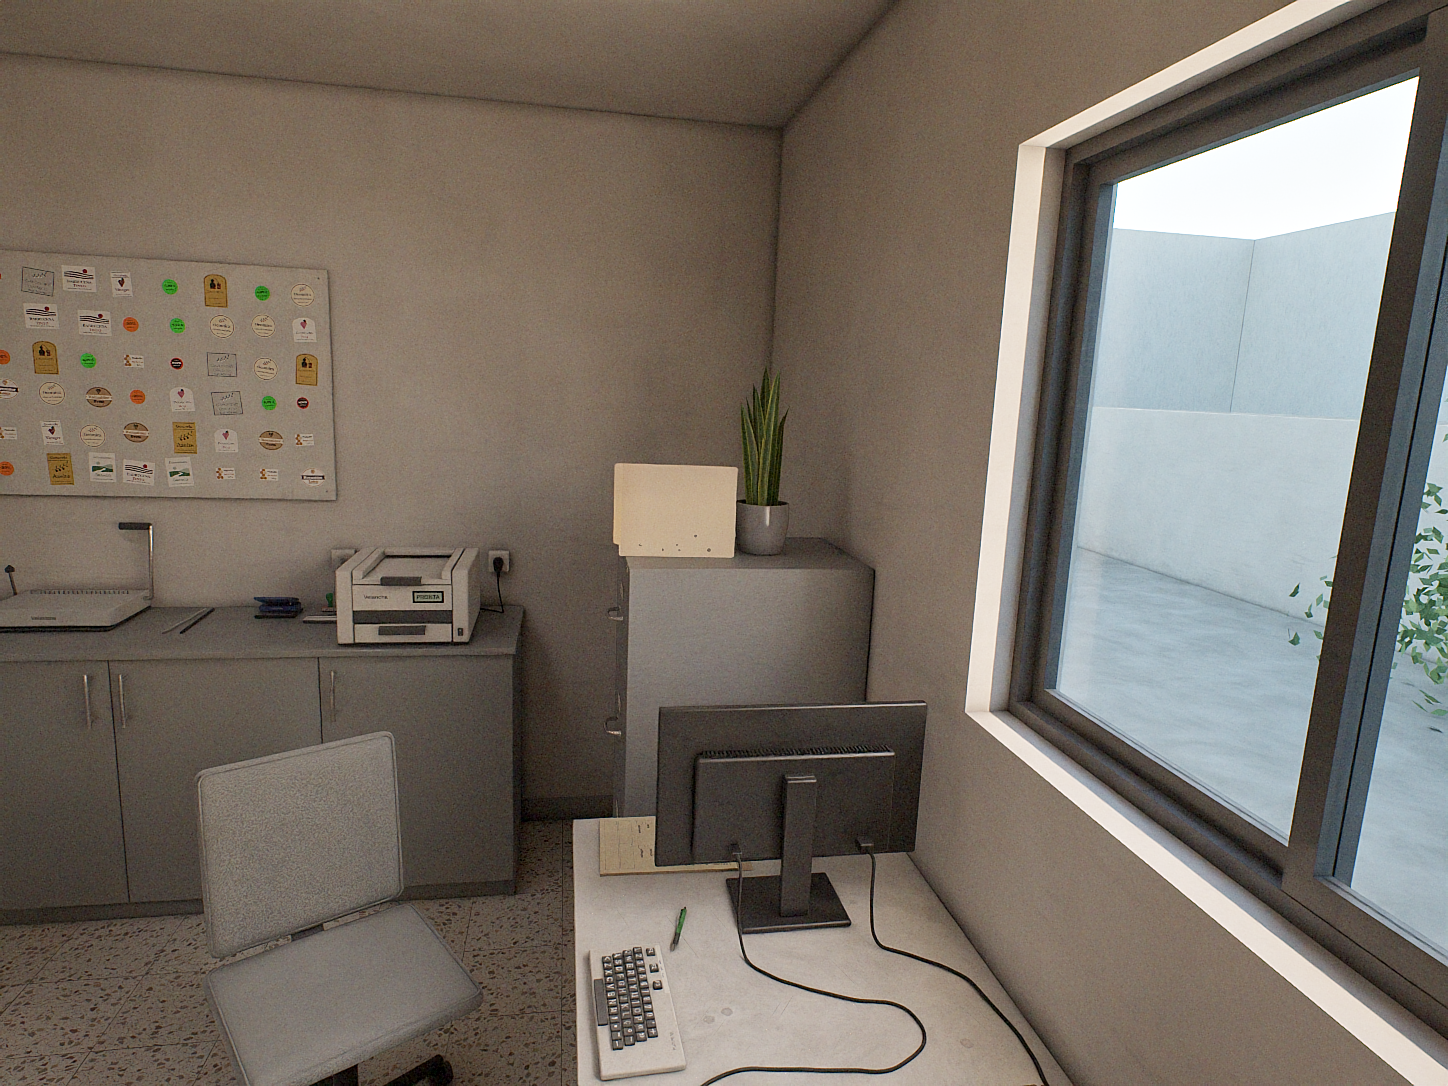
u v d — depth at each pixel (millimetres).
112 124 2840
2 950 2633
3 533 3002
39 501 3003
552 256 3153
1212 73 1169
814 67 2584
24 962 2584
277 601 3052
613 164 3132
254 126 2912
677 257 3231
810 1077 1333
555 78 2772
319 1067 1670
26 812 2667
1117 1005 1244
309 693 2752
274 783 1967
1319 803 1021
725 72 2656
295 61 2717
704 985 1527
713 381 3338
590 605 3413
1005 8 1586
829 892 1800
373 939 2025
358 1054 1715
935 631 1861
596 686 3477
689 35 2386
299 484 3125
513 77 2779
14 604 2836
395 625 2771
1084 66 1342
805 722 1708
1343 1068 884
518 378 3209
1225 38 1056
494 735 2884
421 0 2235
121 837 2731
